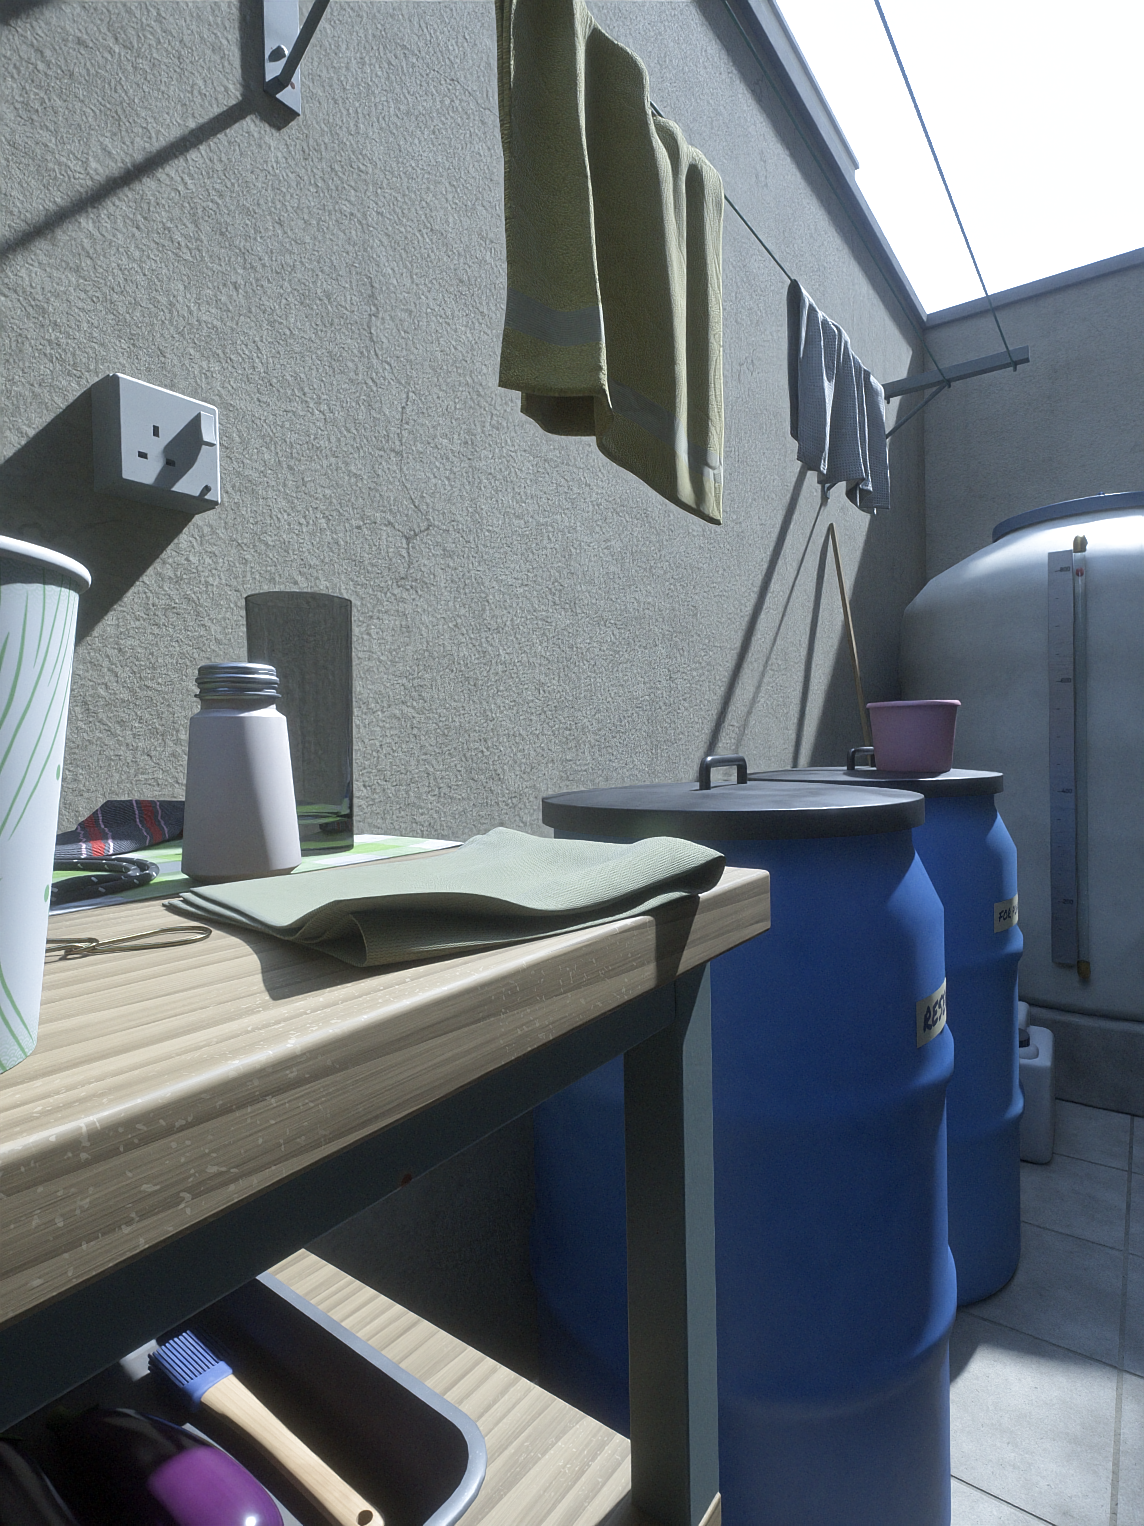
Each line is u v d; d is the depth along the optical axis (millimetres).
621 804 803
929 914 799
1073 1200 1475
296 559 792
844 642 2211
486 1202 1012
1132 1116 1795
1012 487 2848
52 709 174
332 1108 190
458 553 978
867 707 1333
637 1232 410
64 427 623
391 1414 435
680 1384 397
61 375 622
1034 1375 1074
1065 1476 927
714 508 1169
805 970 719
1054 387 2765
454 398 974
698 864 335
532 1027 251
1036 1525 871
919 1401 774
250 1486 392
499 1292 1031
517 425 1071
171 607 691
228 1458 408
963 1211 1191
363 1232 854
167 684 687
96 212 643
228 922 299
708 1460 414
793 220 1912
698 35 1512
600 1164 784
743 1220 724
